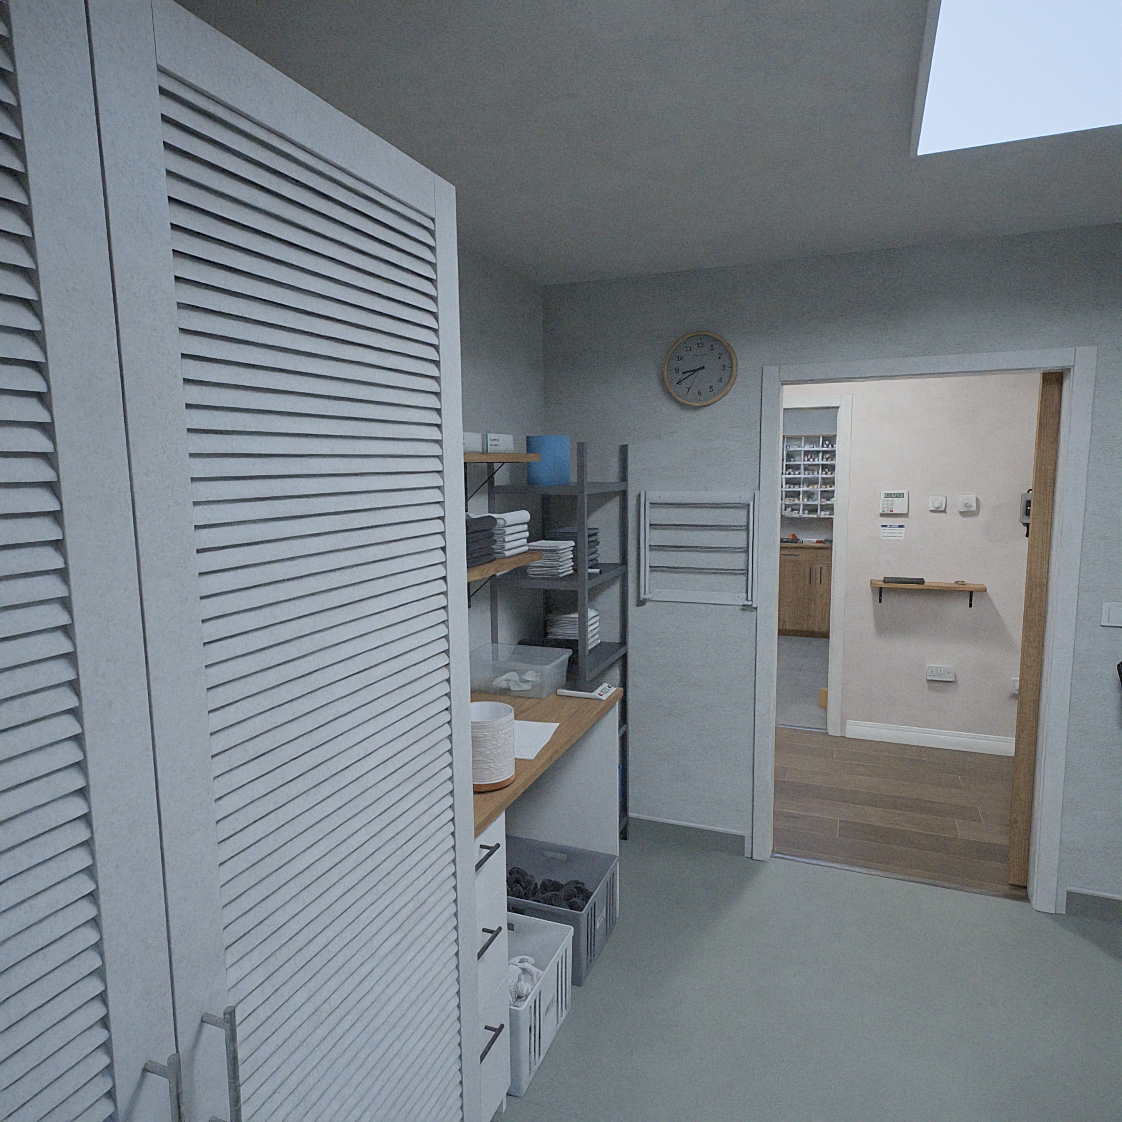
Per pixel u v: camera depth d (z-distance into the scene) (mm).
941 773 4256
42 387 681
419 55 1480
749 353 3117
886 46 1474
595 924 2661
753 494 3171
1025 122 1737
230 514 885
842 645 4761
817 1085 2159
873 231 2666
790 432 7580
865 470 4601
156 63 774
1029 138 1827
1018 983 2568
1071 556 2781
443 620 1339
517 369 3201
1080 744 2861
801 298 3019
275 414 957
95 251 719
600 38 1428
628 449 3354
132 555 765
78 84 700
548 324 3417
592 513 3453
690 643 3361
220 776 895
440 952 1374
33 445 675
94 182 716
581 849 2929
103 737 744
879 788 4071
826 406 4624
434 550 1317
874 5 1342
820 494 7494
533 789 3013
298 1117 1036
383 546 1175
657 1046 2305
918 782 4142
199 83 821
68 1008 727
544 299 3409
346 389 1073
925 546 4533
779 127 1820
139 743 781
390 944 1227
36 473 679
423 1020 1340
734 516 3221
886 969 2639
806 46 1468
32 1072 705
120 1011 775
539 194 2247
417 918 1298
